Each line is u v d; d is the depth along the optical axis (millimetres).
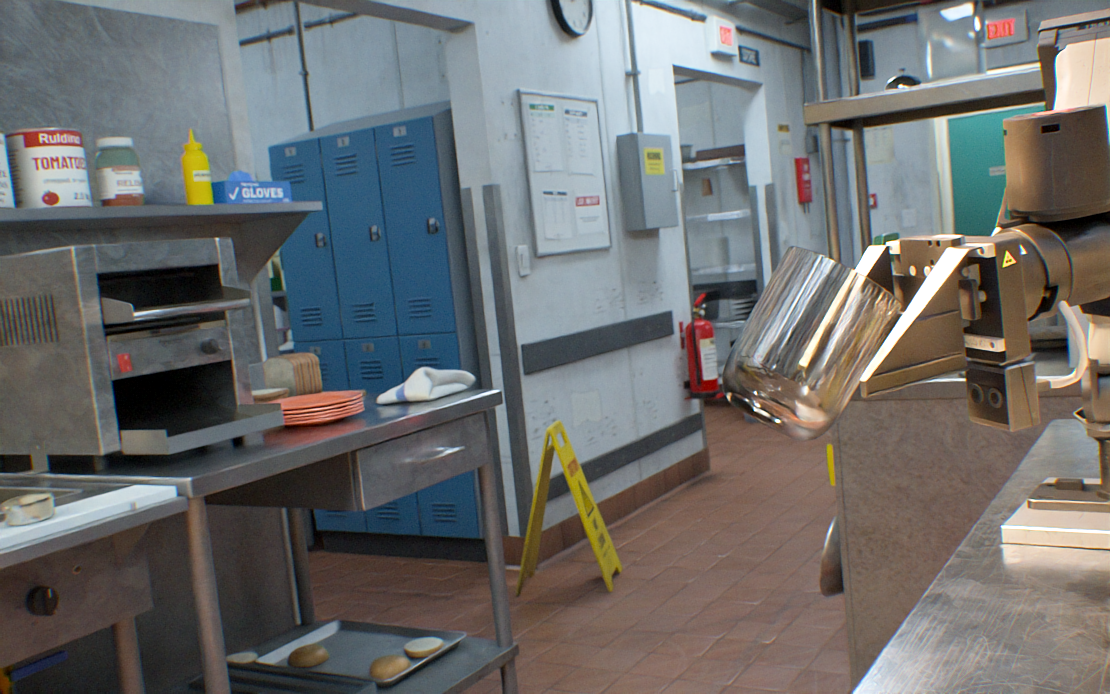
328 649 2930
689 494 5374
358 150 4554
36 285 2130
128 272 2280
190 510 1982
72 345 2099
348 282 4677
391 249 4537
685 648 3363
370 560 4772
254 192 2897
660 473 5332
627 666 3268
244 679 2665
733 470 5816
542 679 3236
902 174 7383
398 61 4962
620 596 3925
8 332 2195
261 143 5451
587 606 3854
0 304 2196
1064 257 687
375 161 4517
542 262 4513
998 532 1082
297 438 2278
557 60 4675
